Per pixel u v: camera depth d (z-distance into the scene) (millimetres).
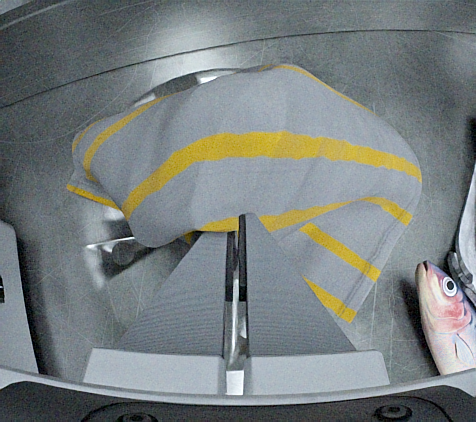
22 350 192
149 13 230
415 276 221
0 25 188
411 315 237
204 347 73
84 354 224
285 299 86
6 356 171
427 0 259
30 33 206
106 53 257
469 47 307
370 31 301
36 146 261
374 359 67
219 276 93
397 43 299
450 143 273
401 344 232
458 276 227
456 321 200
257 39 291
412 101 282
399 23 292
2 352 168
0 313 180
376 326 235
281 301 85
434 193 261
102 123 161
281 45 290
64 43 229
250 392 63
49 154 260
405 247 250
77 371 221
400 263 247
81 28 222
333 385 63
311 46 291
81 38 231
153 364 67
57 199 251
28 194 251
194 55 285
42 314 230
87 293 235
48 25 206
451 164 268
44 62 240
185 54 285
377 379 63
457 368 197
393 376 226
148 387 62
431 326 207
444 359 202
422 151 270
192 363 67
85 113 269
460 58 301
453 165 268
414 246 250
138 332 76
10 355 176
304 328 78
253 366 67
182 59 284
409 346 231
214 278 93
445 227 254
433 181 264
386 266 246
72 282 237
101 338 228
